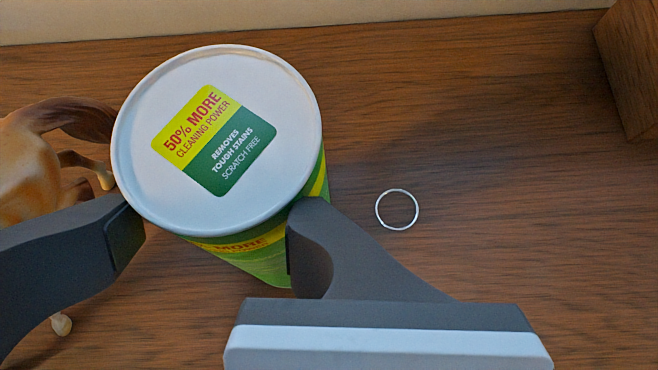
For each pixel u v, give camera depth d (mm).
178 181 122
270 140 125
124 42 360
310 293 106
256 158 123
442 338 53
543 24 347
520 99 324
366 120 323
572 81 327
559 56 336
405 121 322
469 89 329
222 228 117
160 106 131
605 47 326
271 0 356
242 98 131
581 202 294
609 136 310
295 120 127
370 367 52
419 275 281
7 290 95
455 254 285
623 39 306
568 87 326
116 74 348
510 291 275
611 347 261
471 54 340
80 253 107
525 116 319
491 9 377
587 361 259
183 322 277
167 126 128
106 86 345
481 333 54
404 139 316
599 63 332
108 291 286
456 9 376
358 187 305
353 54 345
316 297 104
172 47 355
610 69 322
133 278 289
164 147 126
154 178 123
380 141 317
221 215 118
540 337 265
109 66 351
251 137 126
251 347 52
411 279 82
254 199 119
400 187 303
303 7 365
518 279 277
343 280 81
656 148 305
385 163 310
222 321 276
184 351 271
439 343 53
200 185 121
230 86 133
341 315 58
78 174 318
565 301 271
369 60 342
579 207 292
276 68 134
